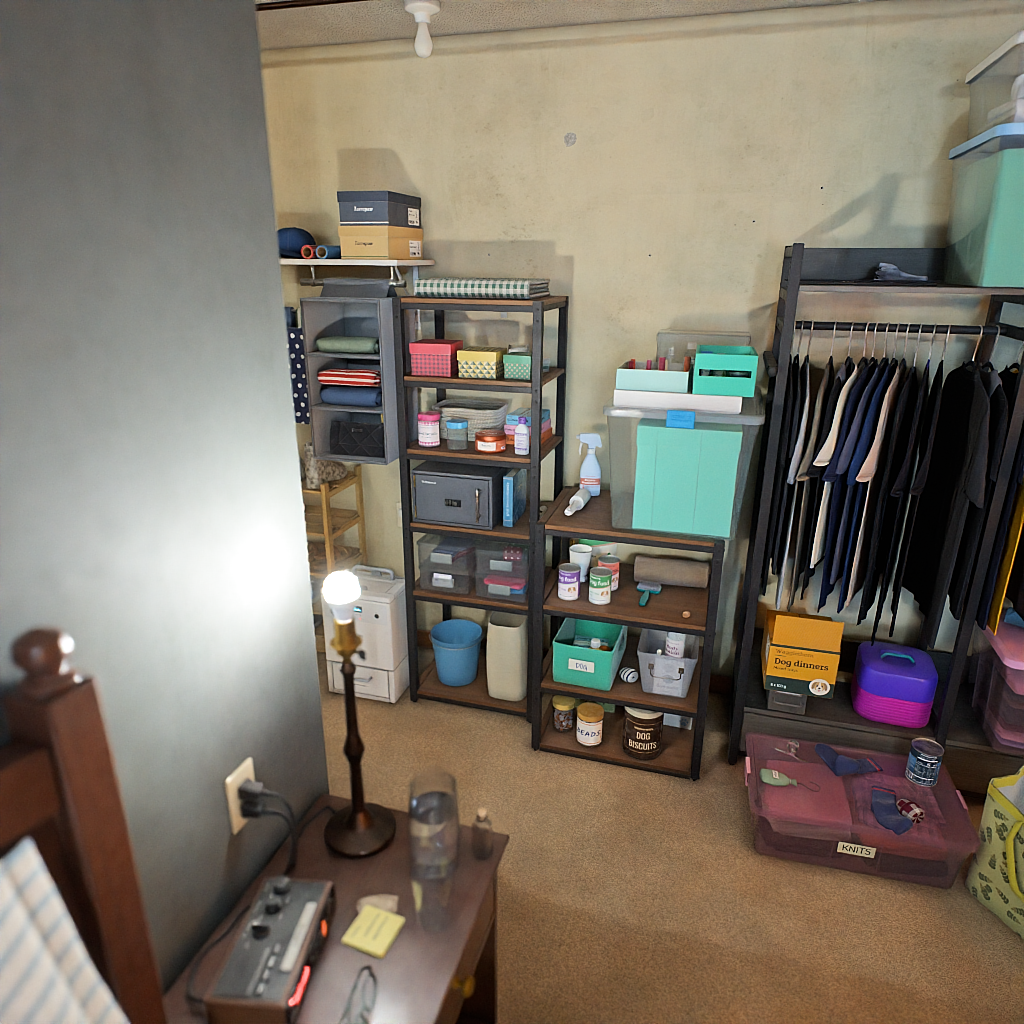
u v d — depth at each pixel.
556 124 2.530
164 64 0.961
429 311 2.873
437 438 2.618
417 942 1.220
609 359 2.733
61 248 0.842
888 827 2.030
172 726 1.103
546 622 3.166
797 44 2.264
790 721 2.475
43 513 0.854
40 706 0.796
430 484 2.636
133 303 0.951
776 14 2.255
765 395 2.616
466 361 2.474
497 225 2.695
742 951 1.900
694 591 2.584
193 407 1.078
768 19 2.265
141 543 1.006
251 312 1.186
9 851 0.795
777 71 2.300
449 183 2.696
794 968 1.855
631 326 2.673
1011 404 2.018
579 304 2.701
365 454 2.720
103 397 0.920
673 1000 1.773
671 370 2.325
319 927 1.188
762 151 2.381
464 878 1.347
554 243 2.657
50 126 0.814
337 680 2.975
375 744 2.700
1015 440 2.022
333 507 3.291
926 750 2.210
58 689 0.810
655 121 2.441
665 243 2.551
